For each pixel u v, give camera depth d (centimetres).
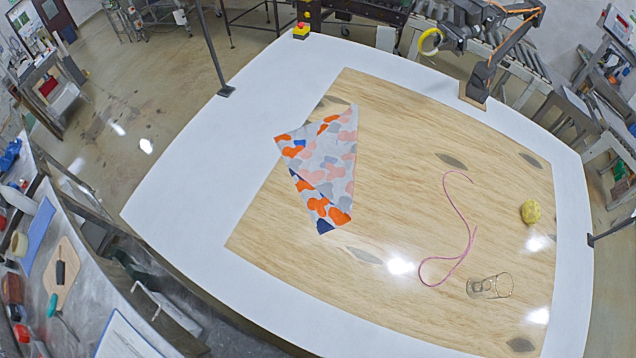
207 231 62.5
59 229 46.4
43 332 29.4
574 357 34.0
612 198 130.3
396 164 73.2
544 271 52.9
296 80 92.8
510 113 88.3
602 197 140.9
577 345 36.1
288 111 84.1
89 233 99.8
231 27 262.4
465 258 58.0
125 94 205.9
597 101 106.8
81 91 185.7
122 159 162.2
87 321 35.2
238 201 67.1
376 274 57.1
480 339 46.0
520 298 50.0
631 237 110.4
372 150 75.7
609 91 136.6
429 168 72.5
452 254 58.8
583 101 112.7
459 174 71.5
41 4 258.8
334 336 49.7
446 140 78.4
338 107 85.0
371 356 46.9
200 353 43.2
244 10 291.5
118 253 91.6
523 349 41.6
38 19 372.0
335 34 245.0
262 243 61.2
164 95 198.6
